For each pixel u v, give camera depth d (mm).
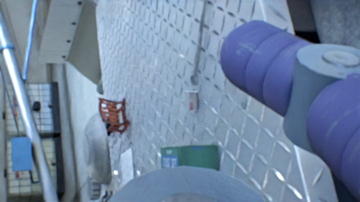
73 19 2028
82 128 7738
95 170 1728
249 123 700
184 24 929
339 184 672
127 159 1312
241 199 58
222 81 779
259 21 123
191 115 902
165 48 1031
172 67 992
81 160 7860
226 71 122
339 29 653
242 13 715
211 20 811
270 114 647
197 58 844
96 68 2273
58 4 1903
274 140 638
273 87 107
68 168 9202
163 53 1039
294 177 597
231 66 119
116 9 1425
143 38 1178
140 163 1214
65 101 9464
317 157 601
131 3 1271
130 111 1296
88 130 1757
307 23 714
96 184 1909
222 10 773
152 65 1115
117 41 1419
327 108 91
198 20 866
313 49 106
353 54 104
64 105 9599
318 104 94
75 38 2181
